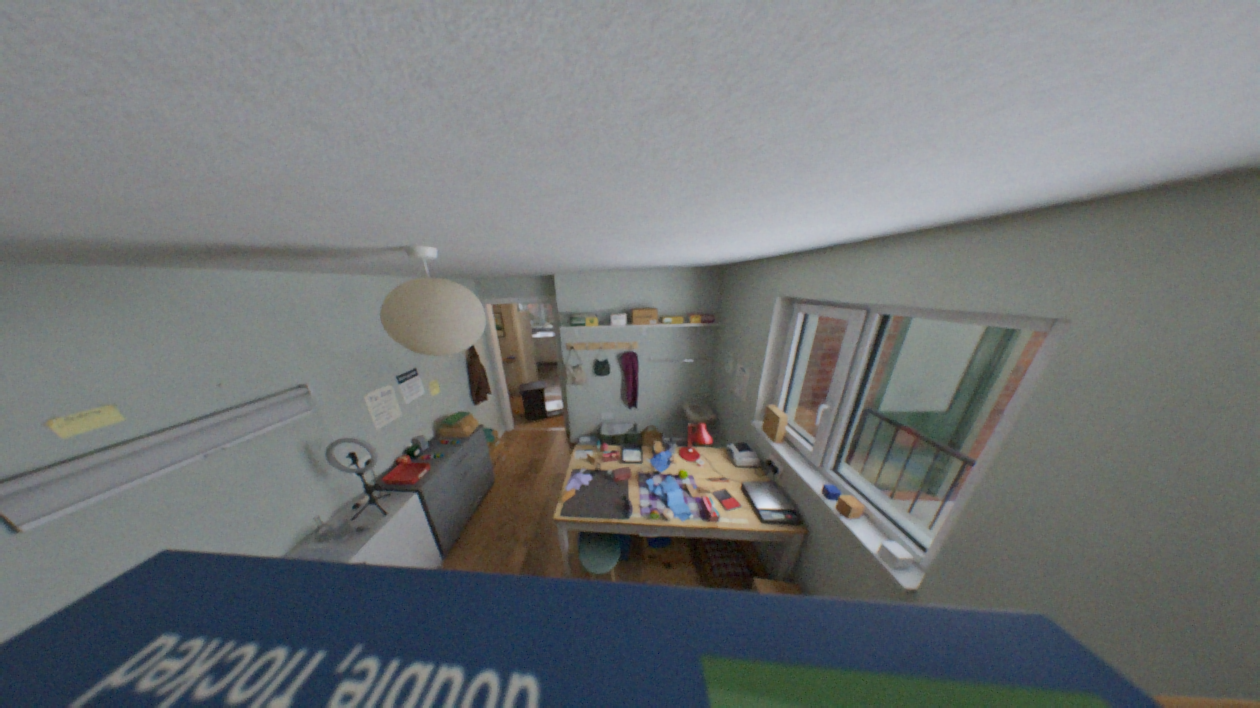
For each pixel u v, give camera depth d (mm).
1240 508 398
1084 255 528
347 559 1224
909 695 64
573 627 79
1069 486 551
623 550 1795
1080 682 65
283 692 69
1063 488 558
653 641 76
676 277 2484
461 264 1269
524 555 1905
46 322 751
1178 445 441
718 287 2481
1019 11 130
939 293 771
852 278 1063
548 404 4071
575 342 2801
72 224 406
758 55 150
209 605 89
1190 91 198
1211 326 415
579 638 77
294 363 1314
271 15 118
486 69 152
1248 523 393
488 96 173
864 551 1029
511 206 406
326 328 1458
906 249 859
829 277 1181
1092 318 520
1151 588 466
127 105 168
